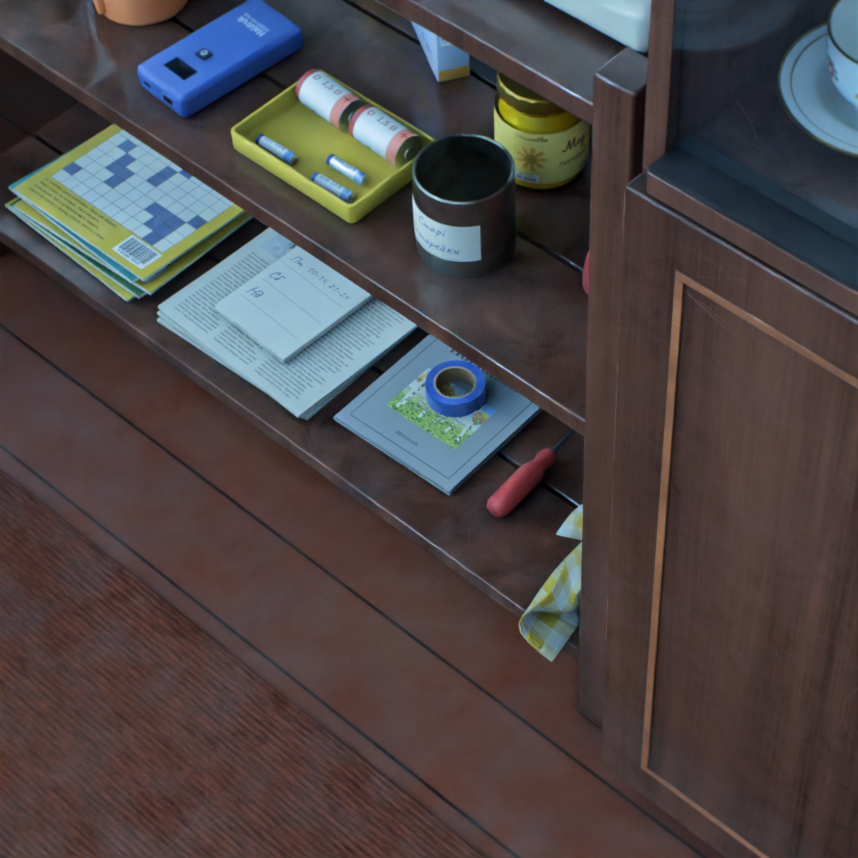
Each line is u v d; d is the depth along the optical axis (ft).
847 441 4.448
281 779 6.520
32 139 7.919
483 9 4.981
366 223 6.086
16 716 6.700
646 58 4.703
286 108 6.384
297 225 6.092
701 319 4.553
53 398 7.549
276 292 7.267
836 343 4.279
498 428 6.922
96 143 7.769
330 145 6.282
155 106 6.435
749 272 4.340
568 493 6.776
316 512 7.183
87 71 6.548
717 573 5.125
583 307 5.849
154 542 7.130
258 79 6.494
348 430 6.976
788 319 4.342
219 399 7.154
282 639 6.864
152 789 6.515
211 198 7.573
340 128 6.268
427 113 6.368
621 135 4.742
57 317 7.796
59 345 7.708
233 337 7.190
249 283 7.298
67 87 6.556
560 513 6.728
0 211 7.685
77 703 6.722
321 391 7.031
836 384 4.359
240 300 7.253
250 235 7.559
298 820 6.428
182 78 6.380
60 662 6.822
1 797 6.518
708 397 4.709
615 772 6.177
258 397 7.080
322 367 7.095
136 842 6.403
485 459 6.868
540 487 6.796
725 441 4.765
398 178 6.125
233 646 6.855
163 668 6.792
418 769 6.542
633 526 5.271
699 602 5.266
